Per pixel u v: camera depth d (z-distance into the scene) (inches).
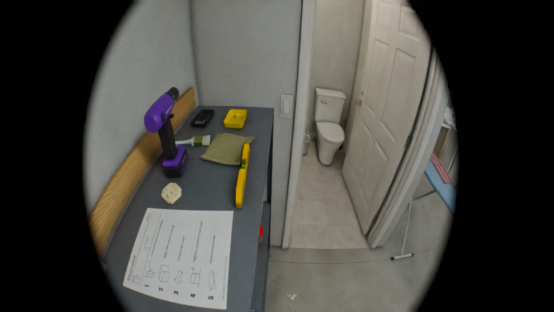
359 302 51.01
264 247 40.43
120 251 13.53
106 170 14.81
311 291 55.58
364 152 72.60
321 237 70.64
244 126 30.83
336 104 97.31
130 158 18.54
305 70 34.24
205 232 16.60
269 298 54.07
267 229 43.85
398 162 49.49
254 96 38.58
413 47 36.31
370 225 66.18
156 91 23.74
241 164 23.87
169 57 25.75
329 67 94.76
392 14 42.89
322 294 54.59
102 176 14.13
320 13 80.01
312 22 29.33
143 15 16.86
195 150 25.82
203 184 21.10
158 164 23.36
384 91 55.28
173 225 16.77
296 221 76.21
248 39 32.39
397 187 50.72
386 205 56.18
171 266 13.74
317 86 101.39
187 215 17.80
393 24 43.55
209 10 29.40
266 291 55.75
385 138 56.39
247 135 28.84
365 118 70.66
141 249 14.29
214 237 16.30
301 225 74.80
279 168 48.18
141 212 17.40
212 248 15.49
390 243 66.22
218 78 36.91
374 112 63.50
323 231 72.62
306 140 108.65
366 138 70.44
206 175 22.21
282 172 48.79
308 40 31.11
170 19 23.55
